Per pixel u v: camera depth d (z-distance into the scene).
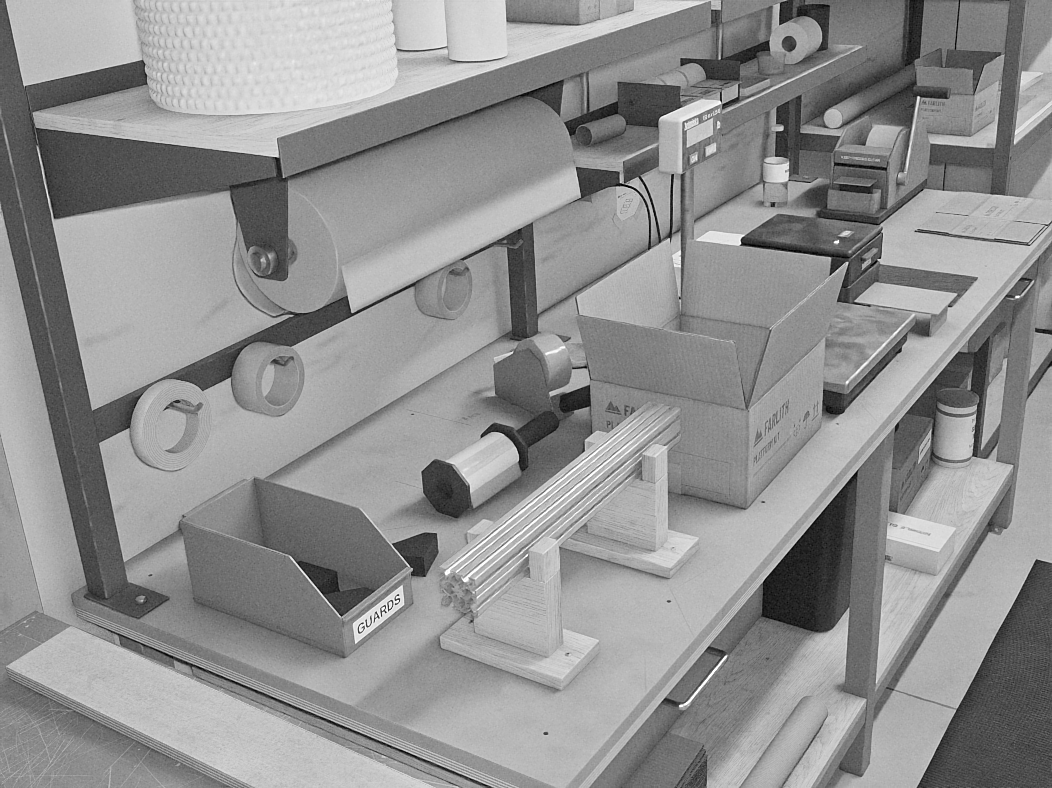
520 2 1.966
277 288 1.765
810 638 2.785
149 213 1.788
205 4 1.394
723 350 1.774
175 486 1.926
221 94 1.432
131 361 1.810
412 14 1.757
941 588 2.983
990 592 3.264
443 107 1.537
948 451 3.440
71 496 1.707
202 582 1.722
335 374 2.191
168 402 1.750
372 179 1.766
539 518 1.570
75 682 1.545
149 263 1.805
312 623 1.623
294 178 1.714
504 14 1.675
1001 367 4.253
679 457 1.929
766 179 3.292
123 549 1.863
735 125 2.707
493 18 1.658
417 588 1.751
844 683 2.637
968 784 2.632
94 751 1.473
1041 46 4.257
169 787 1.411
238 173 1.367
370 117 1.429
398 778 1.375
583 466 1.673
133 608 1.734
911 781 2.653
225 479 2.013
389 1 1.539
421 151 1.866
